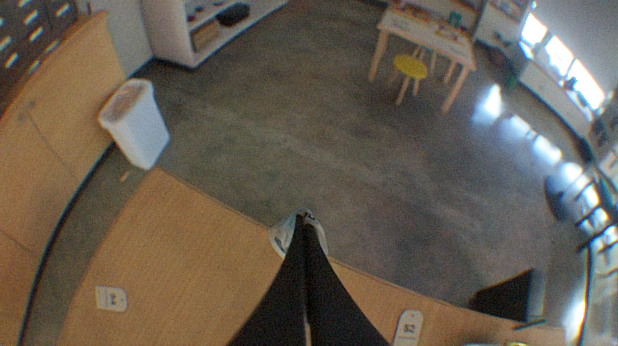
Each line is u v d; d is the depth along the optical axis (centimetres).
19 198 65.2
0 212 48.8
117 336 22.4
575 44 144.3
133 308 25.3
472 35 249.3
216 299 27.8
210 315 26.6
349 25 241.8
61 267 96.3
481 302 97.5
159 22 151.9
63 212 106.1
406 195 140.3
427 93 190.8
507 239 126.5
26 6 36.4
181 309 26.5
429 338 25.8
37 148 75.2
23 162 65.9
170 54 177.0
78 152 108.2
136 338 23.0
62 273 94.4
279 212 131.1
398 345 25.4
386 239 126.3
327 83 185.5
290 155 149.7
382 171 147.8
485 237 127.5
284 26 231.1
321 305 10.0
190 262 29.9
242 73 187.1
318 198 136.5
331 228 128.2
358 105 175.2
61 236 106.9
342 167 147.5
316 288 11.1
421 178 147.0
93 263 27.3
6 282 46.4
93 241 110.6
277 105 170.2
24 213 70.0
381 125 166.8
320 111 169.5
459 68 221.9
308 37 220.9
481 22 218.7
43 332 63.6
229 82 181.0
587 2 79.8
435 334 26.0
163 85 178.6
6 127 47.9
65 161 99.5
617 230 76.6
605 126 69.4
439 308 28.0
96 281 26.0
